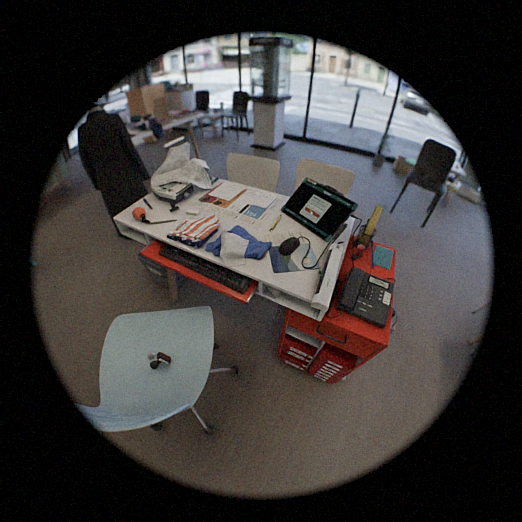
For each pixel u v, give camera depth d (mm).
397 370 1192
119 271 1695
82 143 1311
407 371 1184
